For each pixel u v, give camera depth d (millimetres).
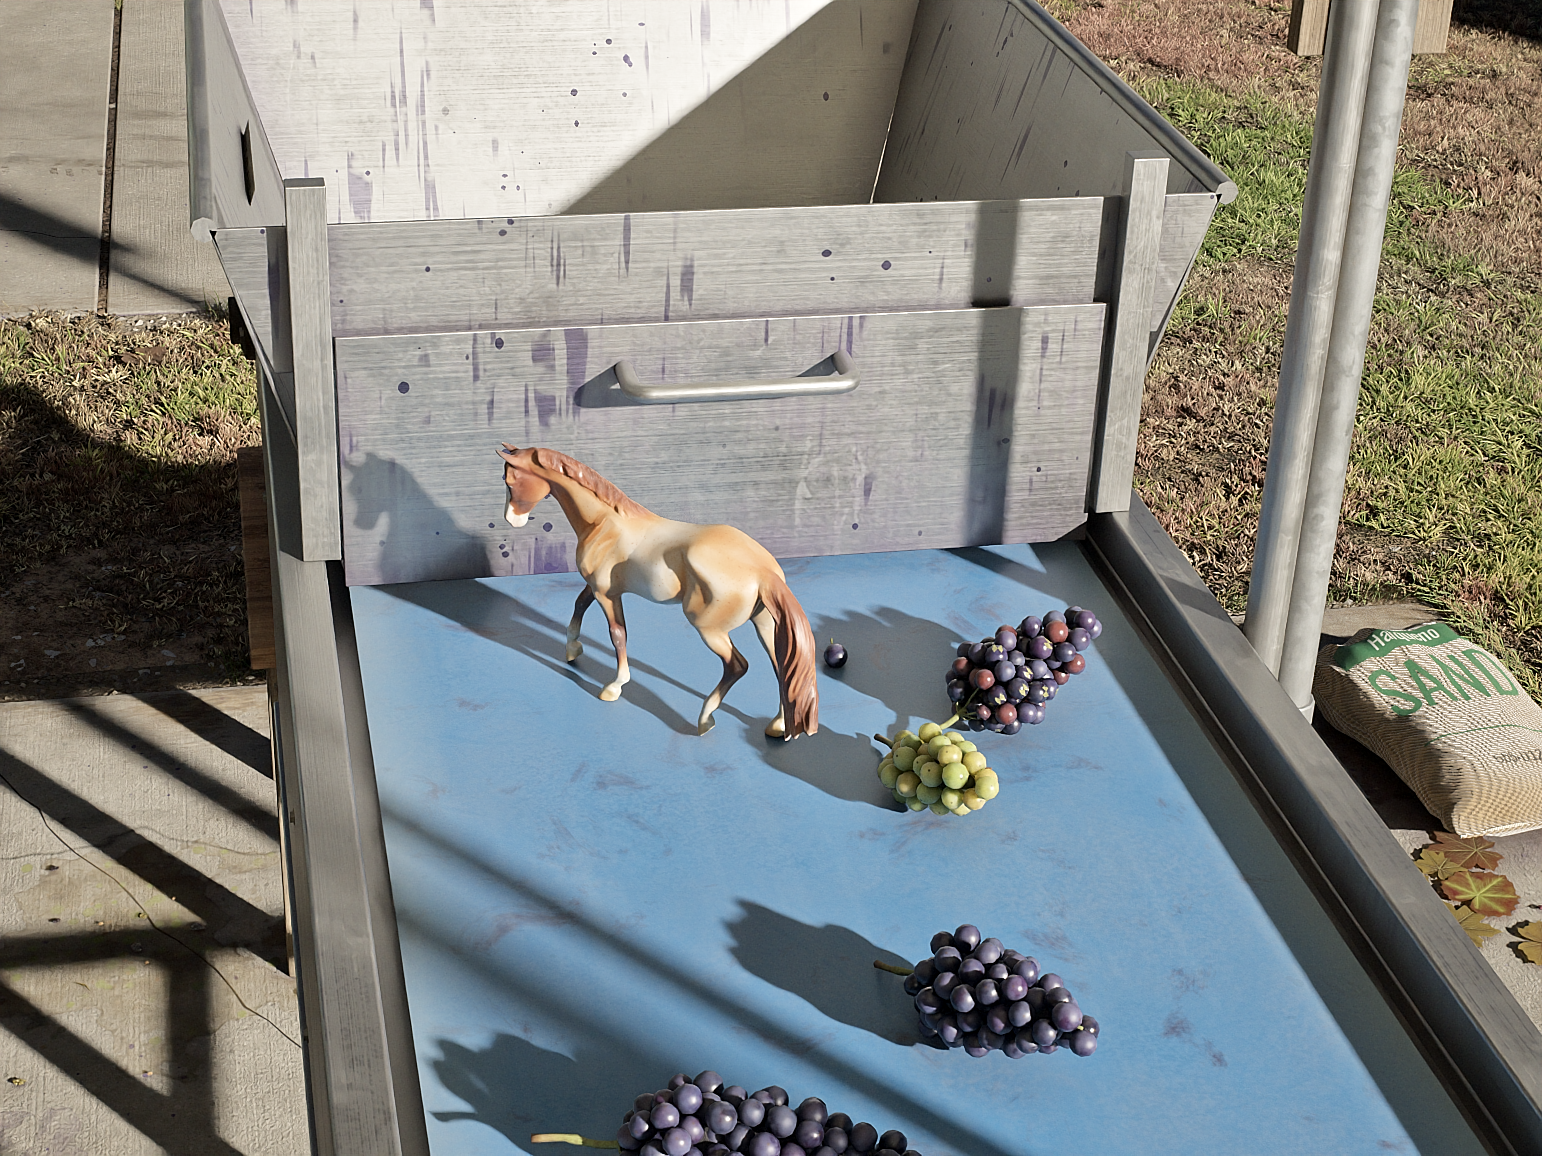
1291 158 5376
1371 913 1348
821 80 2225
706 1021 1269
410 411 1586
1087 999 1296
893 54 2235
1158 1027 1278
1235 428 4146
